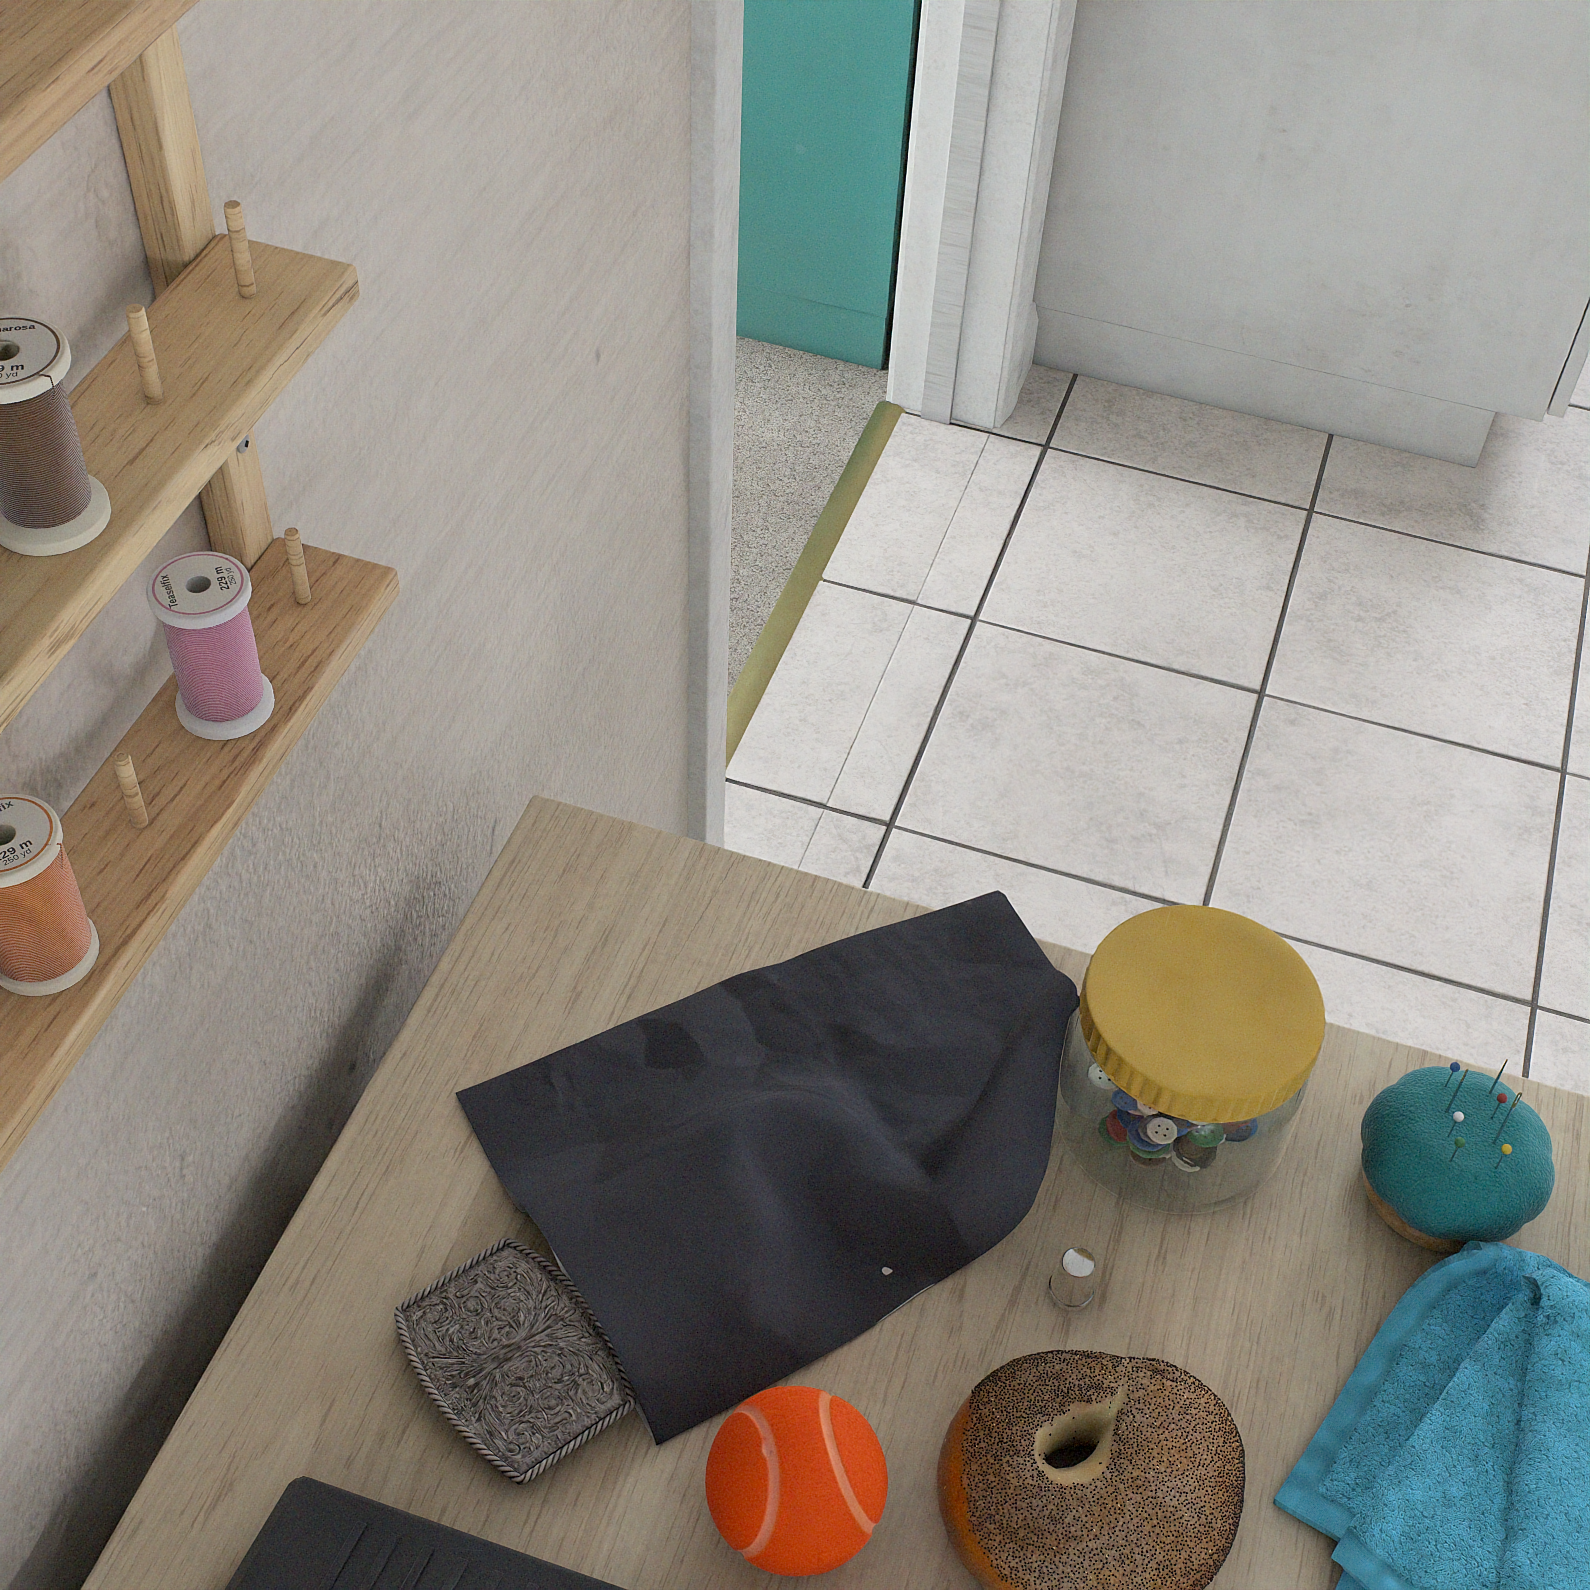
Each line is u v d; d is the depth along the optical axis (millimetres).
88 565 530
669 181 1069
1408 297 2264
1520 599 2246
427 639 921
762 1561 736
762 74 2234
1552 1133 905
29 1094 567
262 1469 783
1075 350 2450
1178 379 2432
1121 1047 822
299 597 693
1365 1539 766
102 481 552
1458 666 2174
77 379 608
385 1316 826
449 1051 910
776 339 2480
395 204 776
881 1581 765
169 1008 775
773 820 1997
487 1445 781
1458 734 2109
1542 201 2140
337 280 614
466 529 930
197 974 790
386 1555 727
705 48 1044
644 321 1091
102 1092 742
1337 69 2112
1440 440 2377
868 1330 831
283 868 839
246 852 802
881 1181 842
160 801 637
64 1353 768
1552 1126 908
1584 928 1950
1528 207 2150
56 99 460
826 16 2162
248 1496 776
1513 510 2343
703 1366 804
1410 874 1985
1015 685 2129
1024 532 2284
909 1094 903
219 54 634
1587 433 2440
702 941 955
